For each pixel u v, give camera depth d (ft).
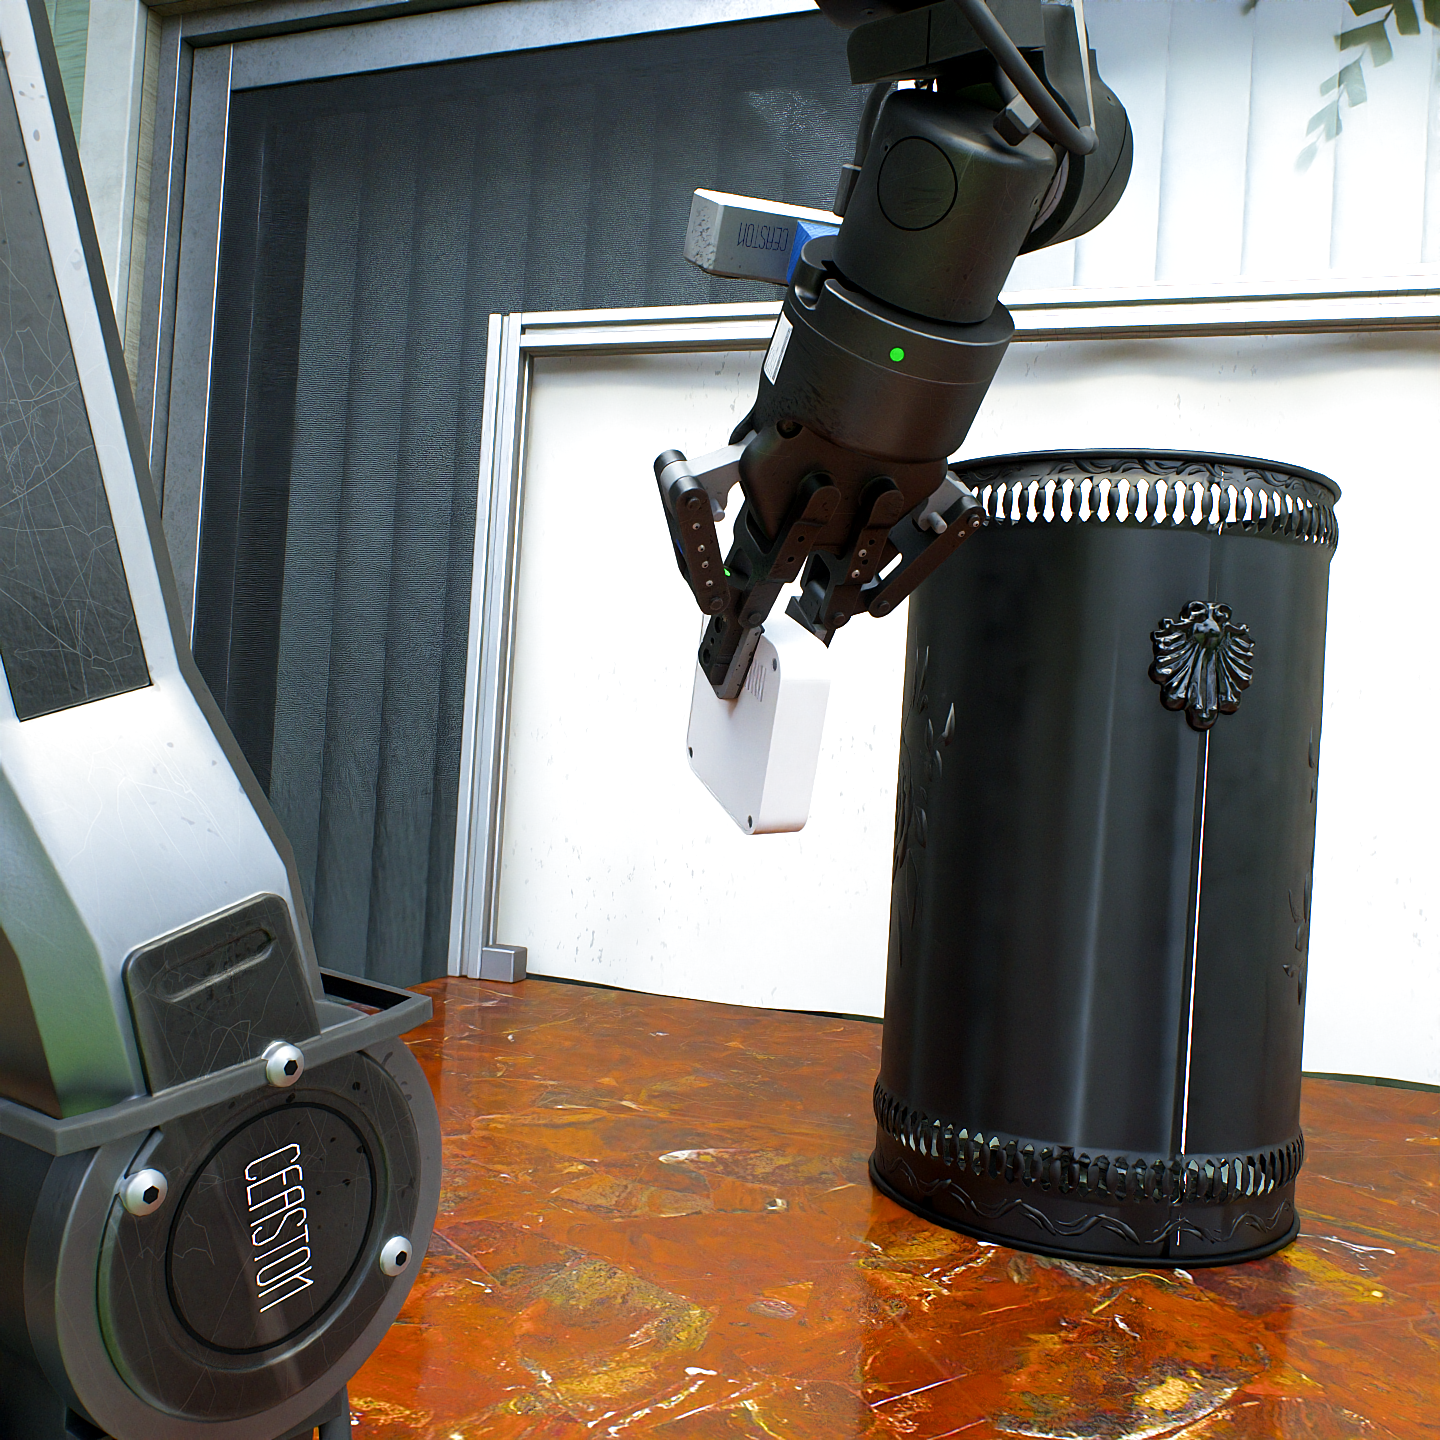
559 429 3.797
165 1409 0.576
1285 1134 1.990
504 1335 1.549
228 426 5.183
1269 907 1.937
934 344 1.373
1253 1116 1.930
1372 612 3.140
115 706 0.597
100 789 0.577
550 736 3.803
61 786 0.566
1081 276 4.404
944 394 1.419
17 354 0.560
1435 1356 1.640
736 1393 1.445
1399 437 3.130
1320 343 3.201
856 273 1.393
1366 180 4.117
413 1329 1.549
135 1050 0.563
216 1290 0.595
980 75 1.447
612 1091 2.625
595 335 3.617
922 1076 2.052
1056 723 1.925
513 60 4.798
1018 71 1.083
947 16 1.262
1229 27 4.250
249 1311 0.609
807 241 1.566
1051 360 3.404
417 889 4.609
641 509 3.728
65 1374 0.547
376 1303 0.666
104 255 4.915
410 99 4.723
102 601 0.594
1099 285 4.379
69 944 0.547
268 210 4.922
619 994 3.593
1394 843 3.141
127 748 0.592
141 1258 0.563
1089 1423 1.425
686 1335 1.578
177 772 0.603
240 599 5.188
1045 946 1.920
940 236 1.335
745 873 3.565
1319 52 4.152
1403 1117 2.790
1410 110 4.054
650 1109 2.516
